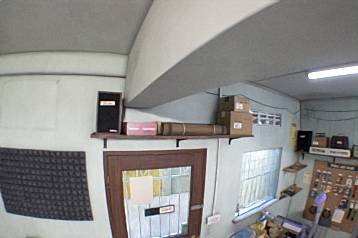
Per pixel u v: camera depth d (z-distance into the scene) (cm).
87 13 58.9
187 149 145.7
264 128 196.8
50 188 91.5
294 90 192.1
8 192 69.4
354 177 142.3
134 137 99.2
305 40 16.0
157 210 134.1
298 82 154.2
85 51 102.9
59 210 93.6
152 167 131.7
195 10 24.7
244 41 20.4
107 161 119.0
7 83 72.6
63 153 96.8
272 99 205.8
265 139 198.6
